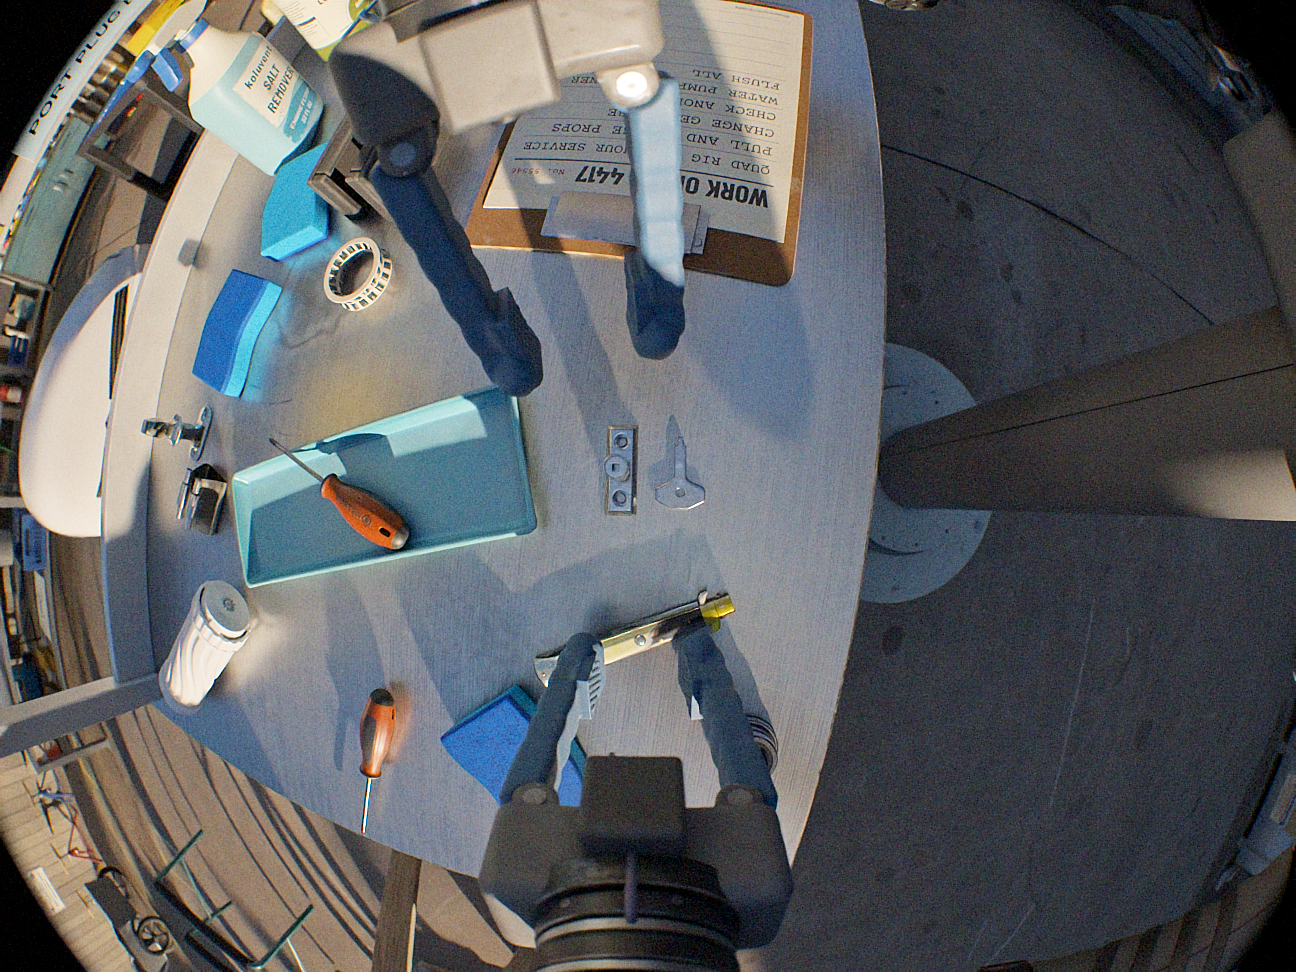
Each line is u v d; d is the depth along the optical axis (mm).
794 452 332
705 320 334
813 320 331
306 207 319
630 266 211
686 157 329
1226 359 173
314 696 348
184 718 359
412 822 346
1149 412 273
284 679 350
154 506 358
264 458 349
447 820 344
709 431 334
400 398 343
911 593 1069
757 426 333
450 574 342
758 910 131
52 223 932
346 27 302
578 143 332
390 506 325
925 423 824
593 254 334
